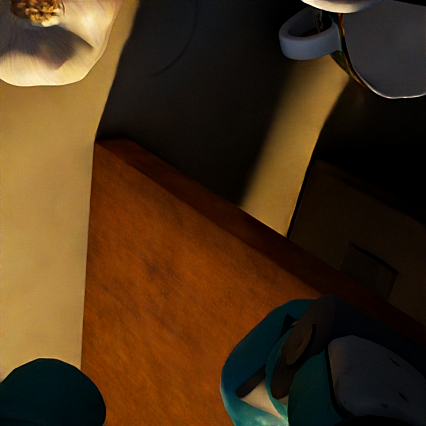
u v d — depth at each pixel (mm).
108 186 517
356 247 570
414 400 177
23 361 550
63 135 515
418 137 654
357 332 193
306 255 417
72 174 526
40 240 530
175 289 474
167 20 524
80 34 445
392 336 197
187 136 557
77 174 528
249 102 571
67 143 518
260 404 220
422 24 591
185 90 545
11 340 541
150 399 507
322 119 604
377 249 557
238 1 543
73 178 527
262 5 552
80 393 244
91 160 529
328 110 604
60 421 235
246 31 553
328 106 603
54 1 436
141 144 542
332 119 609
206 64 547
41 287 540
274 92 578
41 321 548
